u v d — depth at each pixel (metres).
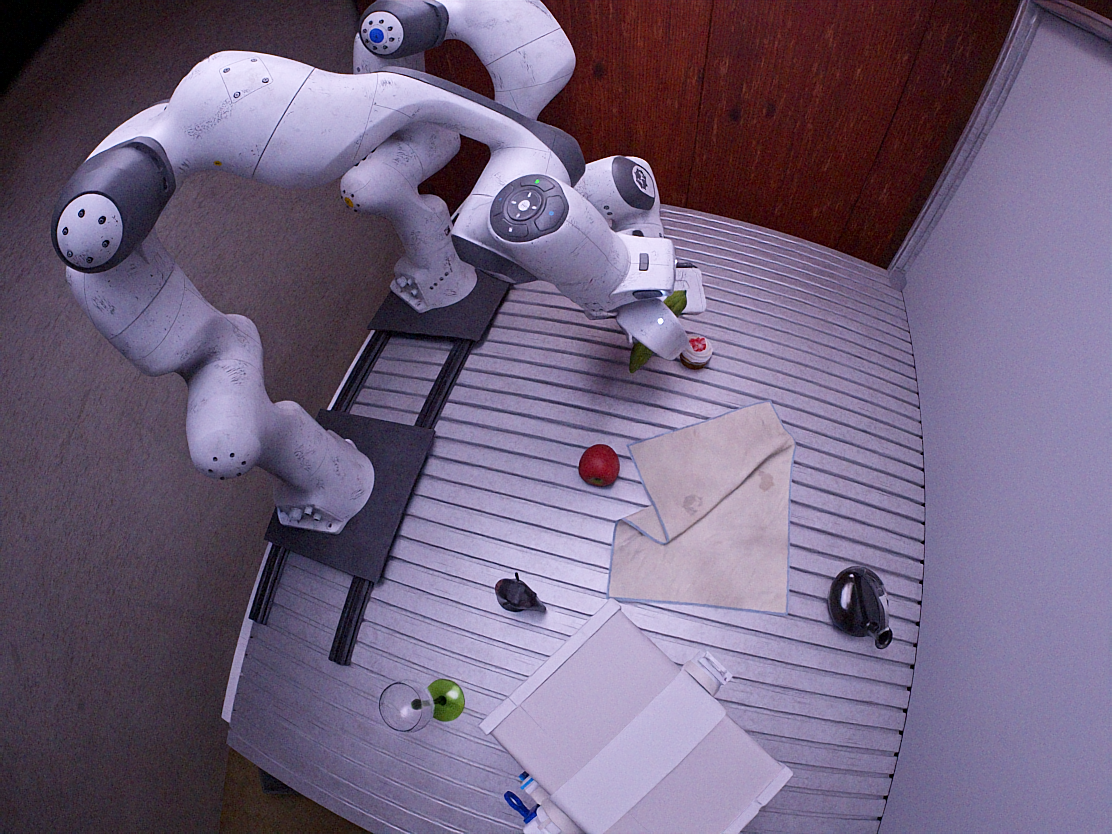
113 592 0.808
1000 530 0.525
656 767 0.443
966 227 0.616
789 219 1.361
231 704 0.668
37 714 0.466
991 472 0.566
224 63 0.112
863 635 0.675
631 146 1.253
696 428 0.815
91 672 0.709
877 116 0.825
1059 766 0.289
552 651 0.704
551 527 0.764
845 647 0.695
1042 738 0.334
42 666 0.515
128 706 0.855
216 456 0.380
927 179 0.875
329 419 0.798
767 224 1.420
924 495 0.776
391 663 0.697
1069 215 0.306
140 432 0.830
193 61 0.355
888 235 1.238
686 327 0.889
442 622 0.719
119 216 0.129
